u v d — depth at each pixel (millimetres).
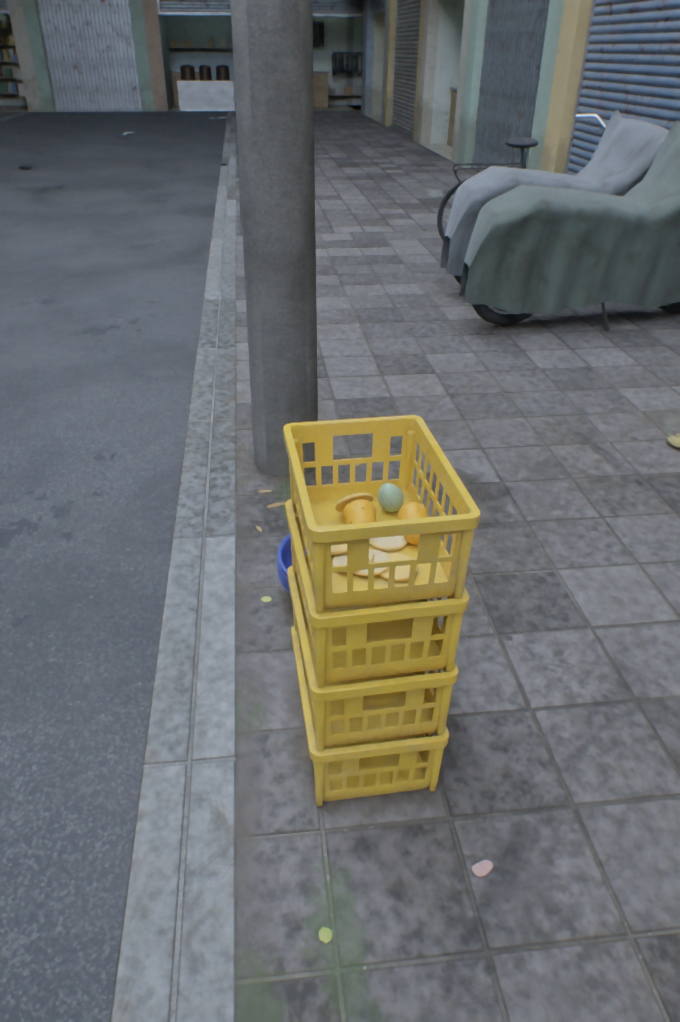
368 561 1343
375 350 4301
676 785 1769
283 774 1790
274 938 1462
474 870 1581
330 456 1676
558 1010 1355
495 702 1991
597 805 1725
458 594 1421
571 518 2774
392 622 1662
